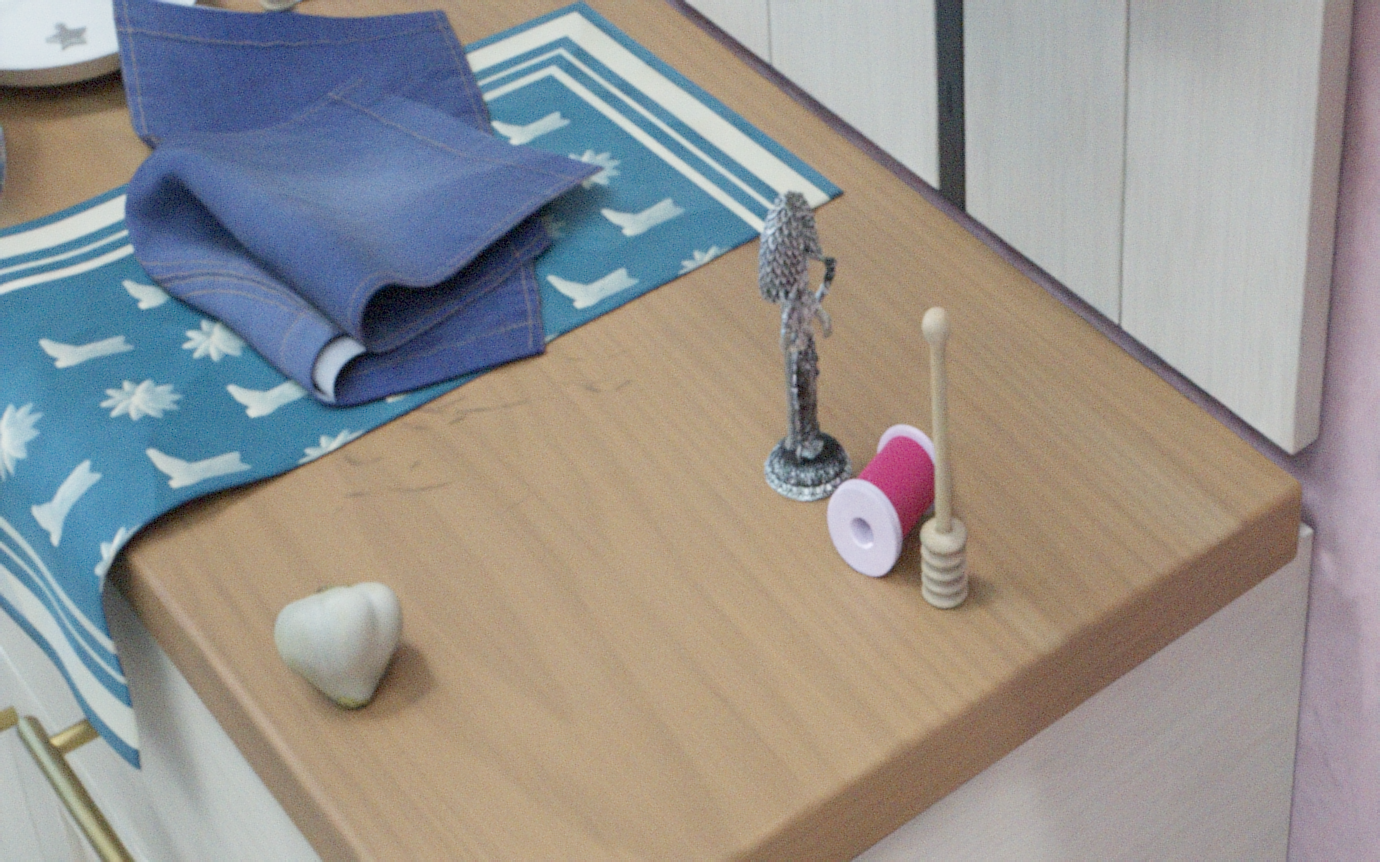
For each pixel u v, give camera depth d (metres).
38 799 1.351
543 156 1.179
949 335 0.909
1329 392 1.045
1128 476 1.040
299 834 0.933
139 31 1.213
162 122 1.184
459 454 1.028
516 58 1.271
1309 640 1.117
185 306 1.093
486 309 1.099
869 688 0.935
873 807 0.914
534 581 0.971
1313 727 1.138
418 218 1.125
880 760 0.908
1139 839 1.081
